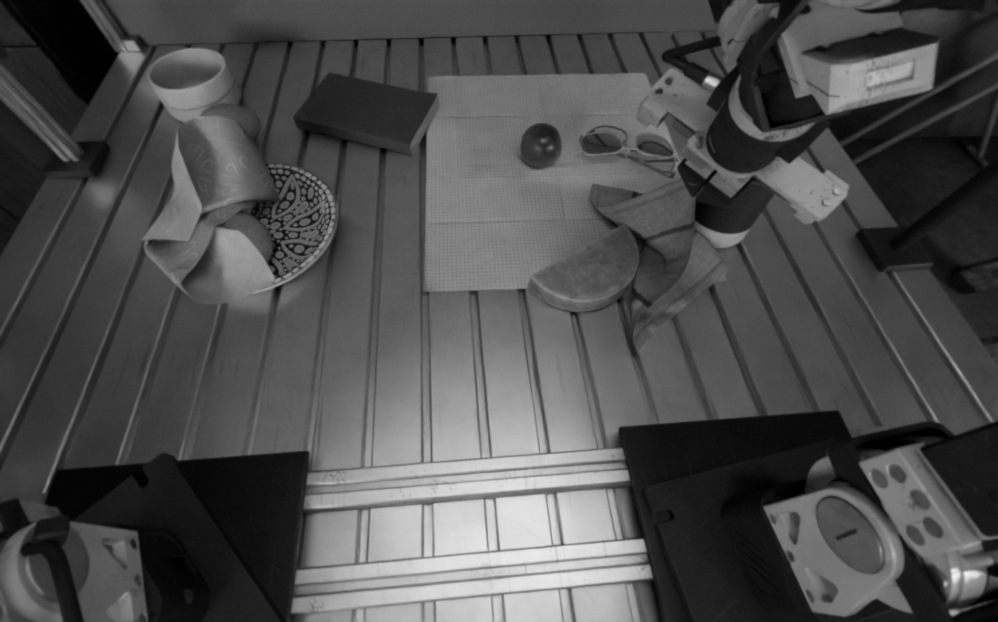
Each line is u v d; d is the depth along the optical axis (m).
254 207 0.549
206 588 0.312
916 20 1.465
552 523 0.392
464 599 0.352
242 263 0.462
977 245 1.606
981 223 1.660
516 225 0.549
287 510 0.350
